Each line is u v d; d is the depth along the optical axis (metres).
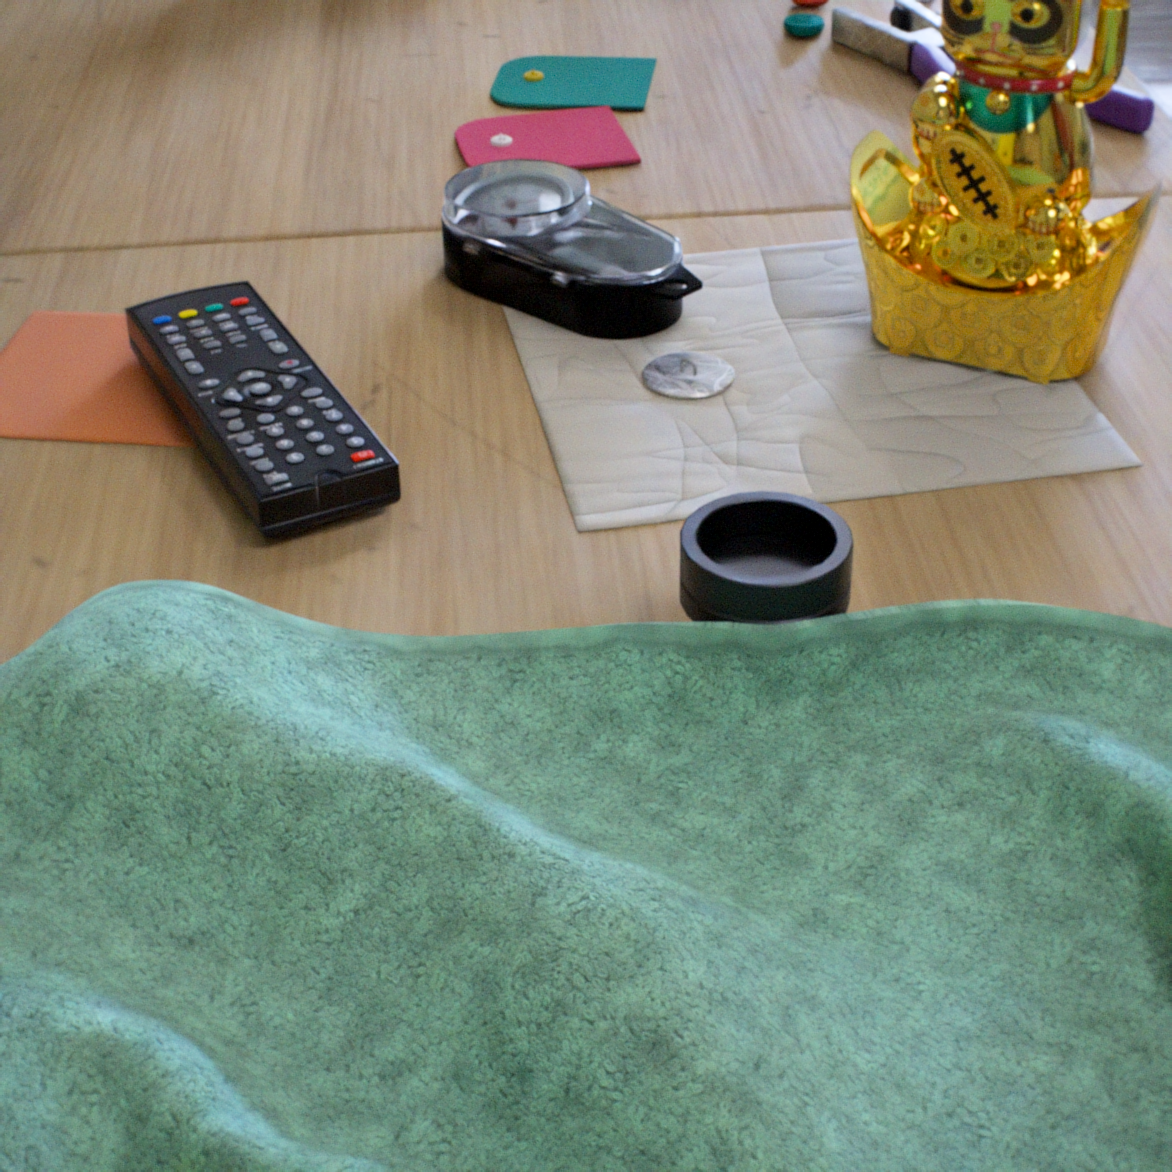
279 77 1.027
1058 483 0.676
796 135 0.944
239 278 0.826
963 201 0.712
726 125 0.956
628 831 0.524
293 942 0.484
